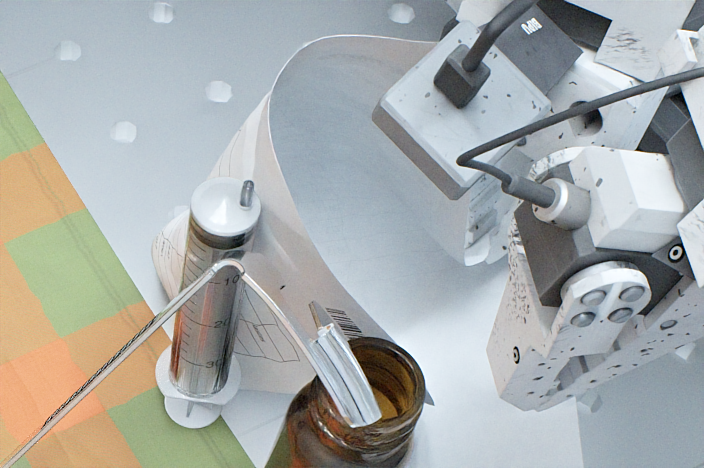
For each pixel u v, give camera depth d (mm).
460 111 457
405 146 465
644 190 405
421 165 466
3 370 647
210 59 734
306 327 582
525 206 431
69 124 711
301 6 752
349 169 600
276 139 581
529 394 481
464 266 611
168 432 637
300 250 535
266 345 609
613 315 419
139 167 702
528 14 490
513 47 470
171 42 737
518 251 449
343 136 567
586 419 650
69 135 708
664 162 413
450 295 611
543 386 476
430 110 457
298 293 563
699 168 399
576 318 418
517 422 589
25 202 688
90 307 664
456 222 541
